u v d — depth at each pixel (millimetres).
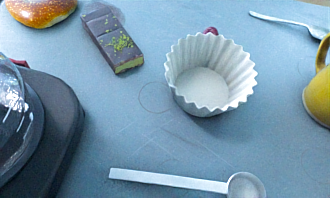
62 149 286
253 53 422
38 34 401
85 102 358
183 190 317
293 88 398
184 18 443
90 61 388
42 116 296
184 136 348
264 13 463
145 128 348
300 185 333
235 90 364
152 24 431
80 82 371
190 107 331
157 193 313
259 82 398
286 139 360
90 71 380
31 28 405
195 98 373
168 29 429
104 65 387
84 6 434
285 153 350
